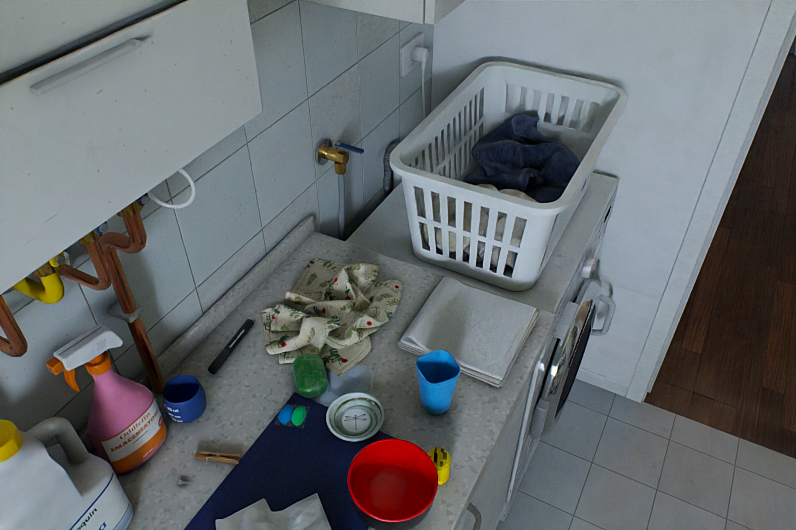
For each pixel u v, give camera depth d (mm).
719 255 2819
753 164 3367
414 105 1815
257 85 694
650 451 2087
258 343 1230
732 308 2577
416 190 1457
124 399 956
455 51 1793
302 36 1250
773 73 1456
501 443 1335
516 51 1710
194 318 1221
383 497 983
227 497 991
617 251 1926
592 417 2185
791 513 1929
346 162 1429
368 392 1143
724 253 2829
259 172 1261
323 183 1497
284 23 1187
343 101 1461
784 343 2436
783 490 1985
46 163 497
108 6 503
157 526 959
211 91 634
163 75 573
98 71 513
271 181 1307
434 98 1915
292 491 998
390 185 1737
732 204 3102
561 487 1992
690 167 1672
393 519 885
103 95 524
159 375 1113
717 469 2038
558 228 1410
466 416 1105
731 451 2087
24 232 498
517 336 1217
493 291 1410
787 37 1402
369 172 1693
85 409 1040
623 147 1726
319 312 1249
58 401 984
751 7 1401
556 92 1639
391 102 1680
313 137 1396
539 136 1642
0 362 871
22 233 497
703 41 1485
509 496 1797
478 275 1424
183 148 624
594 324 2135
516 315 1256
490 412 1111
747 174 3297
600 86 1581
